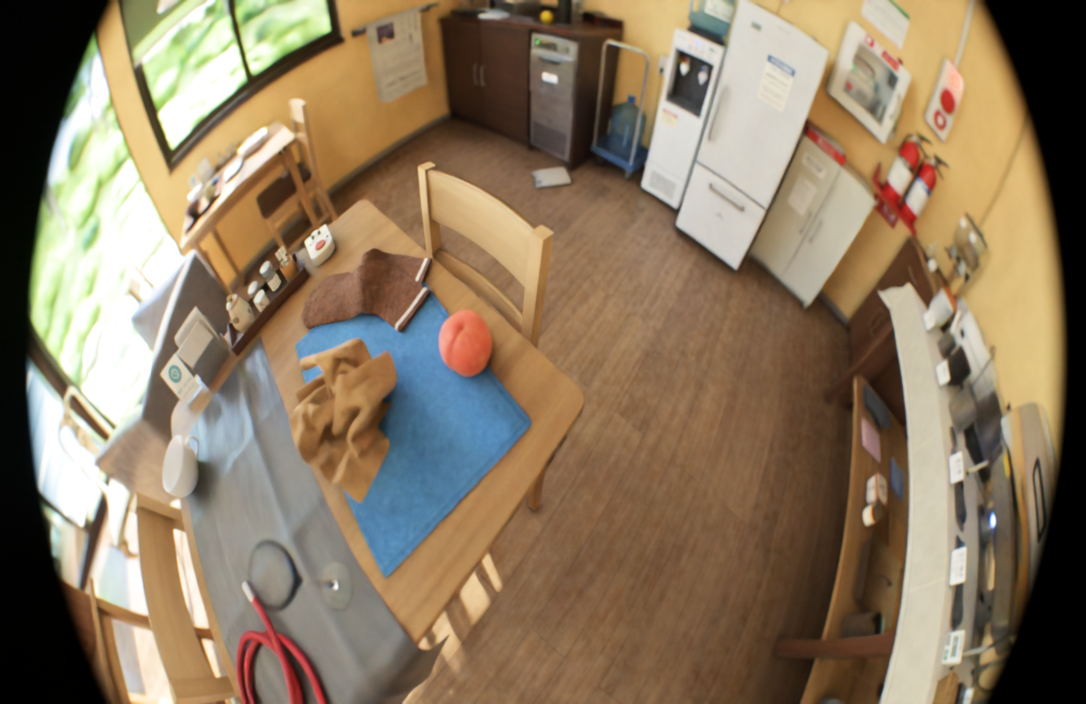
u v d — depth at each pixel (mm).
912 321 664
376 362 412
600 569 973
